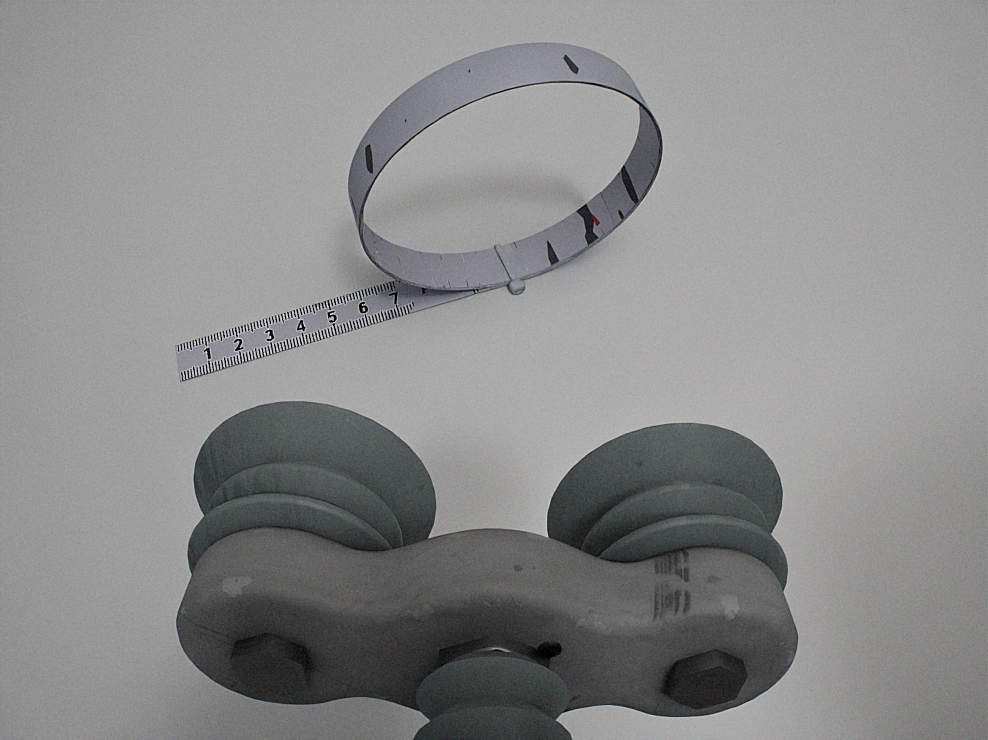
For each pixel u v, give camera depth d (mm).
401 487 92
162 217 239
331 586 74
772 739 175
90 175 247
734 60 262
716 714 178
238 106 256
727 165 243
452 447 207
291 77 261
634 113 252
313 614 72
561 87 257
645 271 227
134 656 185
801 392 211
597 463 92
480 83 151
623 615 74
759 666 78
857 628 185
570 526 96
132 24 277
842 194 238
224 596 71
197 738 177
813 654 183
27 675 182
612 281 226
